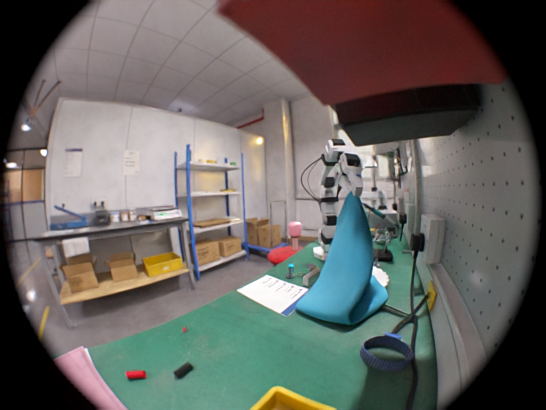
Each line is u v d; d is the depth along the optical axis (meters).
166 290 1.509
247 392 0.110
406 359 0.111
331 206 0.510
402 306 0.218
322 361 0.151
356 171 0.306
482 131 0.077
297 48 0.057
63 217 0.862
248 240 2.830
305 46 0.056
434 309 0.155
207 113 3.666
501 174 0.057
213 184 2.521
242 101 3.297
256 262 2.422
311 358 0.159
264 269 2.173
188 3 0.832
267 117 3.436
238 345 0.188
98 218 1.068
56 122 0.690
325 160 0.424
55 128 0.697
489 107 0.054
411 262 0.374
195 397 0.092
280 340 0.198
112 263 1.050
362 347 0.146
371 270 0.246
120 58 1.220
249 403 0.095
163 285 1.603
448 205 0.195
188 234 2.167
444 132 0.137
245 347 0.184
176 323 0.218
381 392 0.081
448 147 0.176
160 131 1.795
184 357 0.150
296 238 1.171
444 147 0.193
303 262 0.494
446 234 0.197
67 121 0.807
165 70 1.851
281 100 3.193
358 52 0.056
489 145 0.070
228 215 2.747
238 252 2.472
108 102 1.173
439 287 0.161
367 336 0.177
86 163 1.085
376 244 0.577
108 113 1.208
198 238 2.295
